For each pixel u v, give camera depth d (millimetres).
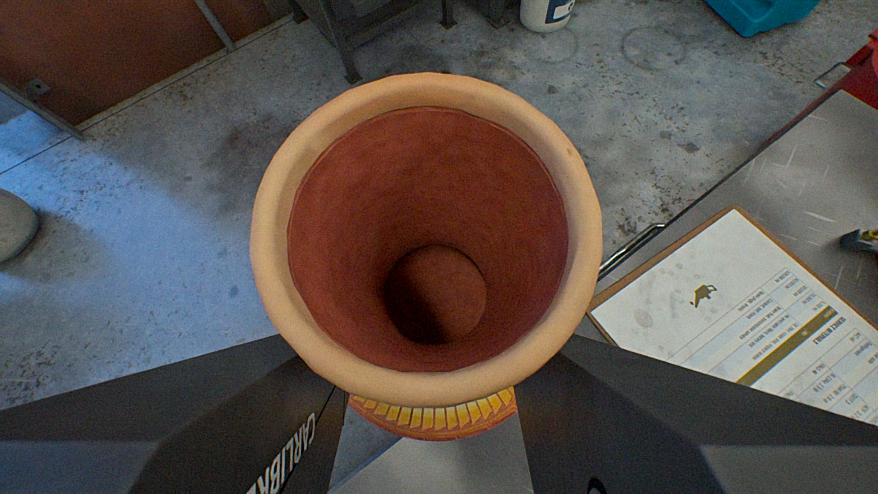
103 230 1559
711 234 401
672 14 1786
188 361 61
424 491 333
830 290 369
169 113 1797
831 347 348
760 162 435
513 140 74
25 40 1494
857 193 411
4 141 1813
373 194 98
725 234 399
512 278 106
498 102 68
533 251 87
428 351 109
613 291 386
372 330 99
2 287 1489
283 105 1757
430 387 53
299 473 68
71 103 1738
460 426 155
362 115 71
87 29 1580
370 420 160
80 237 1554
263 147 1666
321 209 80
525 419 97
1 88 1467
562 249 67
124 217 1576
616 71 1674
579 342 82
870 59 1018
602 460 53
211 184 1608
